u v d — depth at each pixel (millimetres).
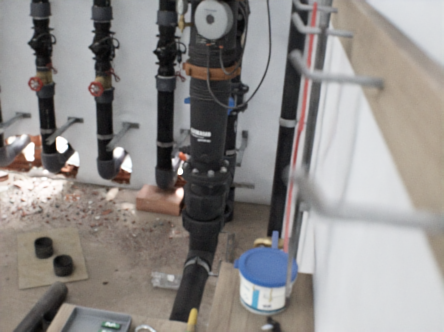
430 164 249
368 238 471
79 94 3428
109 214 3327
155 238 3109
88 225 3186
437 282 272
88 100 3437
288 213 933
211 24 1804
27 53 3355
